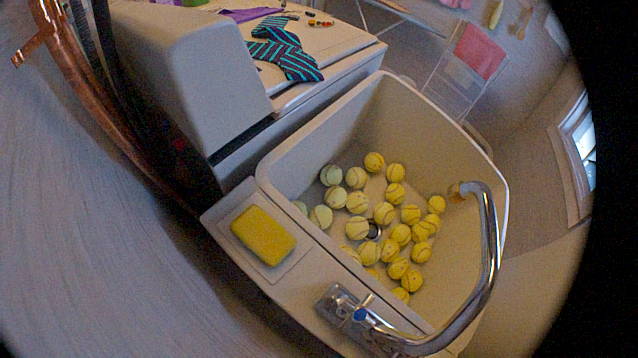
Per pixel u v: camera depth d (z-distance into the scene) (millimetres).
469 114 1277
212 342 124
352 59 425
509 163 846
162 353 68
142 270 134
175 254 250
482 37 601
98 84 231
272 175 367
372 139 703
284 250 242
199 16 151
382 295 228
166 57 135
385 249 499
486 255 83
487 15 562
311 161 498
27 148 61
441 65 1259
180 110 206
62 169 102
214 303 218
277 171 375
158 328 88
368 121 668
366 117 655
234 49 176
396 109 553
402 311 211
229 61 183
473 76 1039
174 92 176
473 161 406
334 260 259
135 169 389
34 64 83
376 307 220
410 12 1120
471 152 401
